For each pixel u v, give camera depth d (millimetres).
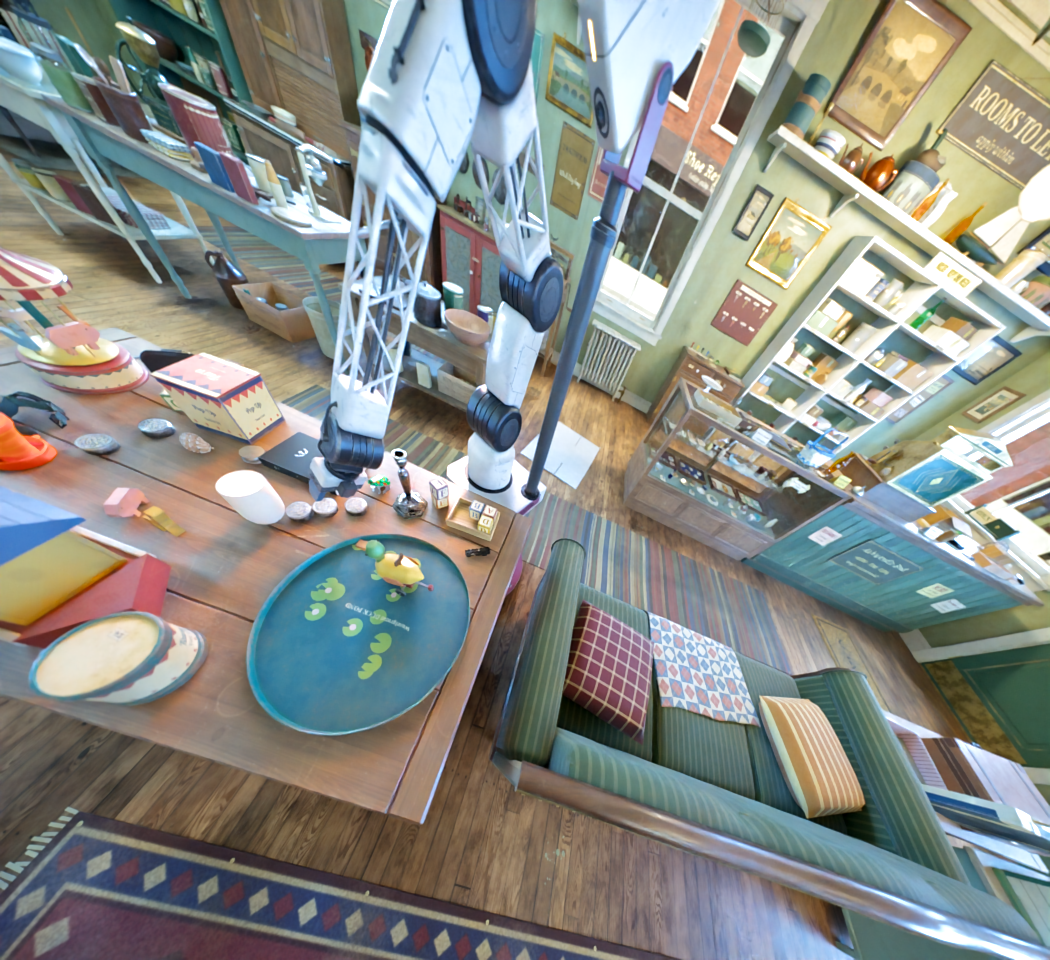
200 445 640
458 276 2963
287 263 2749
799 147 1980
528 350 701
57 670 346
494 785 1066
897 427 3248
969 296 2422
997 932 559
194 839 776
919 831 877
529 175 2572
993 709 2204
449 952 815
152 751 835
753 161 2214
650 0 322
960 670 2419
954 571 2028
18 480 503
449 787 1019
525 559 1719
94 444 561
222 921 721
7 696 372
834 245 2411
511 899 918
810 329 2615
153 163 1459
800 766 952
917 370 2646
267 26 2168
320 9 2054
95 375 622
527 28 332
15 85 1349
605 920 967
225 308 2065
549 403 757
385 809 433
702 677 1144
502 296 655
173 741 399
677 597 2002
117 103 1327
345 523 672
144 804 780
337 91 2321
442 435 2111
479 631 638
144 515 501
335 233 1644
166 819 779
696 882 1115
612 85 358
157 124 1576
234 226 2796
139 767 812
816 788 914
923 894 517
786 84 1956
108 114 1387
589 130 2308
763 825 549
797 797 934
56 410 563
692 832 466
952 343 2463
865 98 1909
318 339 2078
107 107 1378
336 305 2095
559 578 912
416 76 298
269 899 762
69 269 1760
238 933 720
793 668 2013
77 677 348
